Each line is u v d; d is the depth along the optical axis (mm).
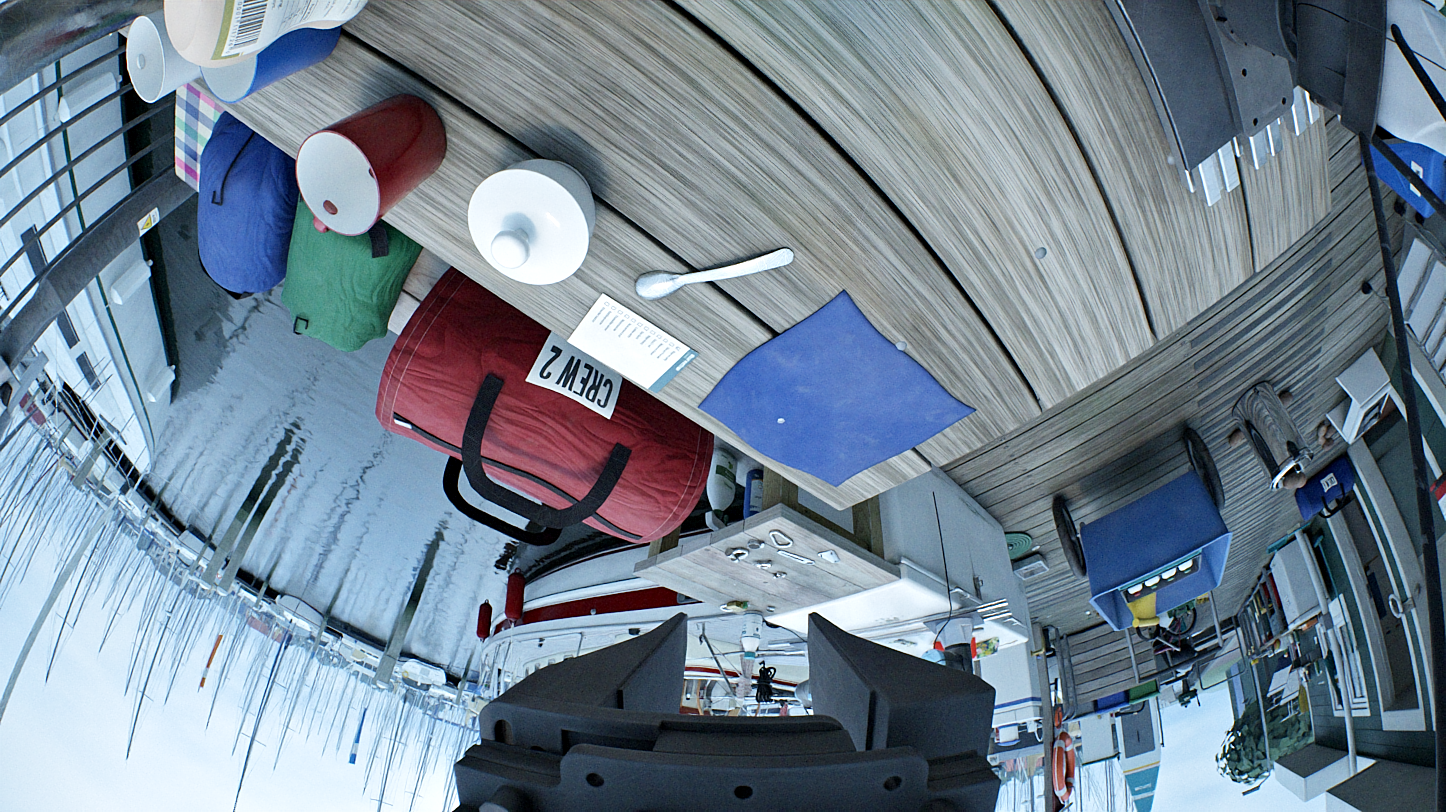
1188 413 1329
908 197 312
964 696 63
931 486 1587
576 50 263
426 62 267
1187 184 228
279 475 5785
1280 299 866
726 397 484
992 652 1510
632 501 749
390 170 256
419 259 764
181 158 582
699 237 361
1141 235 282
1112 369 385
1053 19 194
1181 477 1156
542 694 70
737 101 281
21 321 283
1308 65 58
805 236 348
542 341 724
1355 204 487
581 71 274
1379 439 963
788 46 250
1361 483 1059
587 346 456
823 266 364
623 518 770
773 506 975
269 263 643
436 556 6620
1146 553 1147
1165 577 1371
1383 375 659
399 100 271
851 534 1155
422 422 652
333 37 236
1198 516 1031
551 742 62
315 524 7189
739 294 394
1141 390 1298
